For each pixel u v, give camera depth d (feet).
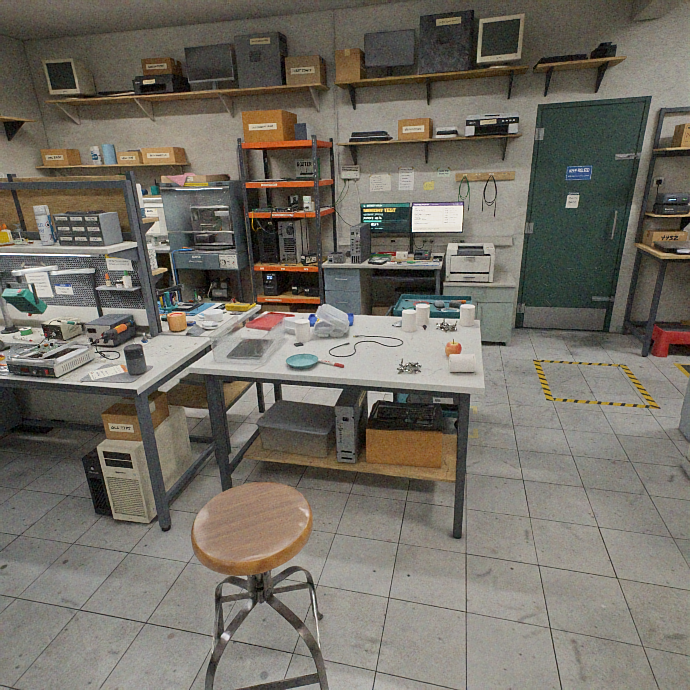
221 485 8.679
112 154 16.895
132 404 7.707
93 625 6.119
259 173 16.532
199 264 15.827
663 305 14.996
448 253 14.235
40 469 9.378
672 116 13.319
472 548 7.083
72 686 5.424
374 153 15.425
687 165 13.621
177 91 15.393
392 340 7.929
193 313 10.009
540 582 6.493
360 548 7.143
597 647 5.638
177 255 15.903
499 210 15.138
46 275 8.879
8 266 9.013
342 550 7.118
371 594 6.388
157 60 15.212
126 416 7.375
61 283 8.867
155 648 5.790
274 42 14.266
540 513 7.740
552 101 13.827
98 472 7.691
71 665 5.649
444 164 15.051
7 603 6.496
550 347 14.543
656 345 13.634
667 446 9.429
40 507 8.310
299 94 15.350
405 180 15.483
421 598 6.302
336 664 5.520
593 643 5.684
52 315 9.101
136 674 5.510
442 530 7.442
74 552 7.295
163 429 8.008
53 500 8.472
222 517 4.697
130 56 16.207
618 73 13.265
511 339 15.305
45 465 9.499
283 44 14.576
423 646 5.689
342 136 15.477
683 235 13.514
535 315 15.990
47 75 15.939
